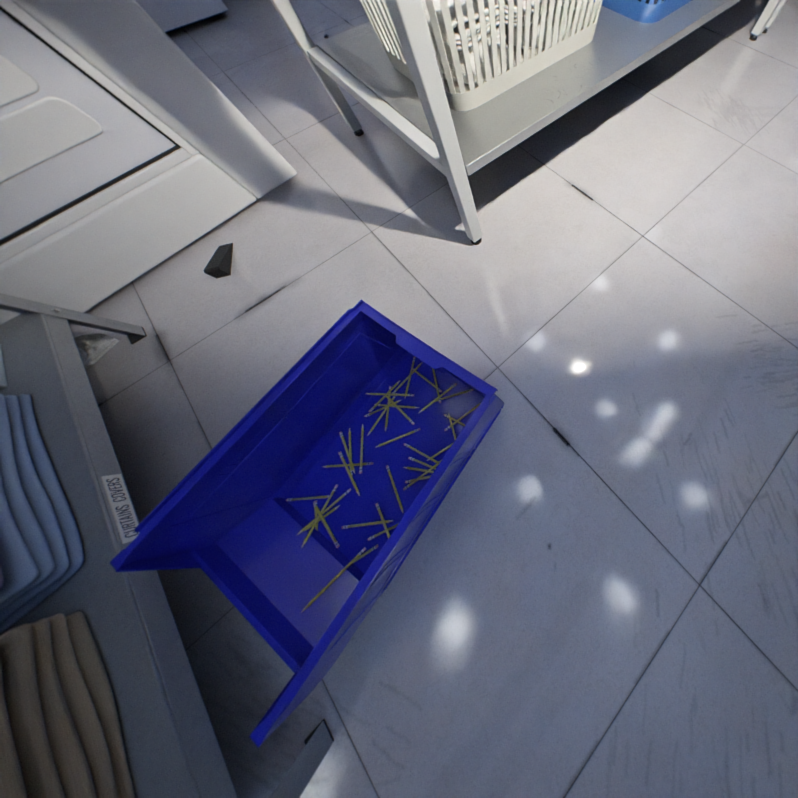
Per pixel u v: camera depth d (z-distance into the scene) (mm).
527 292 660
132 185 574
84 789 261
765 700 405
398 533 315
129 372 589
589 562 466
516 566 464
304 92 954
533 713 401
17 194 489
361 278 675
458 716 400
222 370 591
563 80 608
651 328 624
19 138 460
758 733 393
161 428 547
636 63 651
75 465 397
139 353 605
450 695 408
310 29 1109
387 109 578
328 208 759
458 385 575
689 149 843
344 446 523
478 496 503
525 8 545
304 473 509
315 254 702
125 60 486
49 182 506
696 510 494
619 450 530
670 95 943
